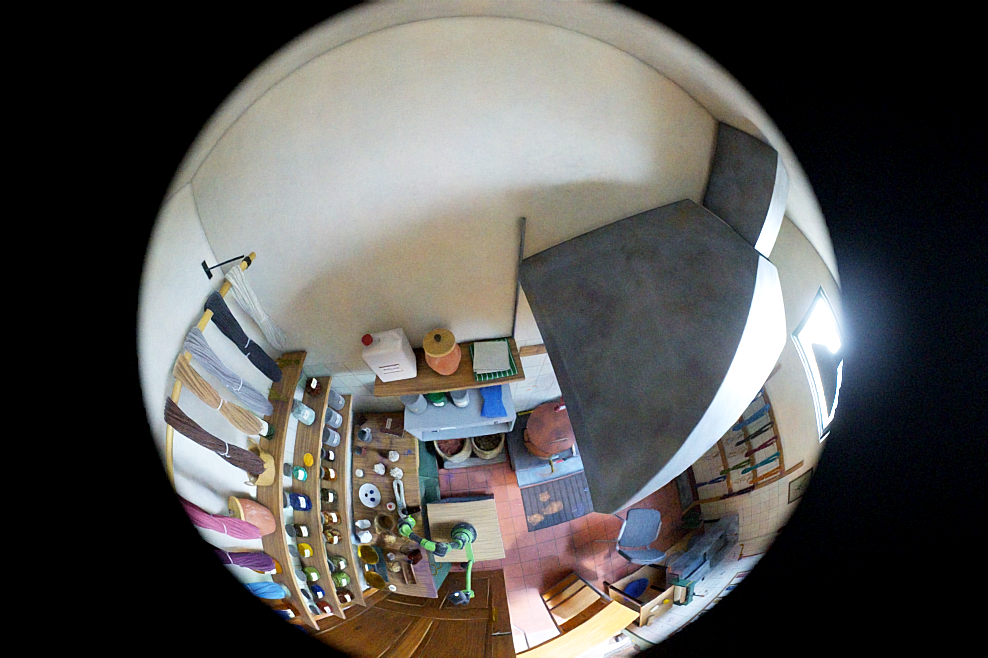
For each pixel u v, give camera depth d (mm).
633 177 499
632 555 793
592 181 524
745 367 272
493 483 1949
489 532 1032
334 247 560
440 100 303
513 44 165
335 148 324
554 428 1509
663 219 539
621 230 604
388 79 212
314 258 563
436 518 1090
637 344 409
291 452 735
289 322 737
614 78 215
